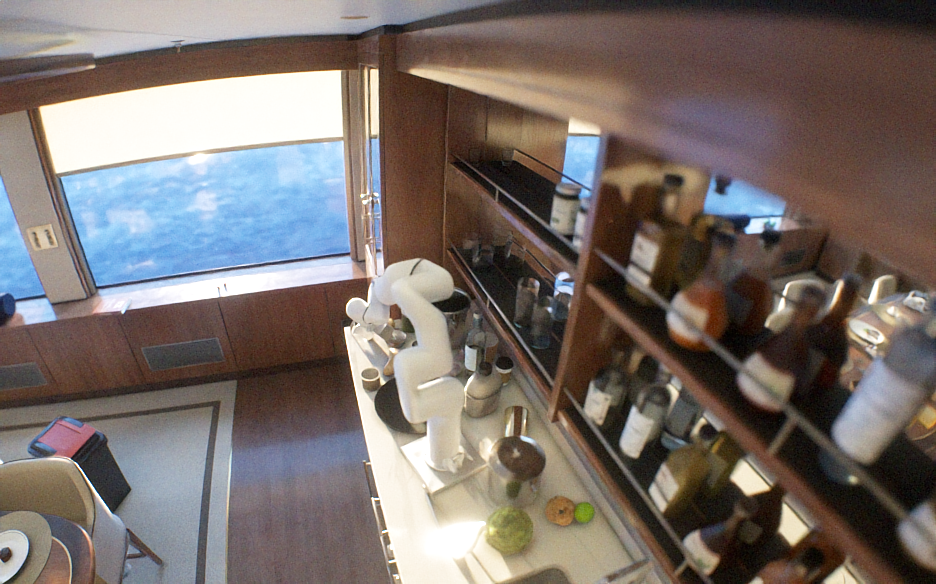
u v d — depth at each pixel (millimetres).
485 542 1070
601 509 1158
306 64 2080
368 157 1921
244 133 2264
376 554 1833
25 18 351
